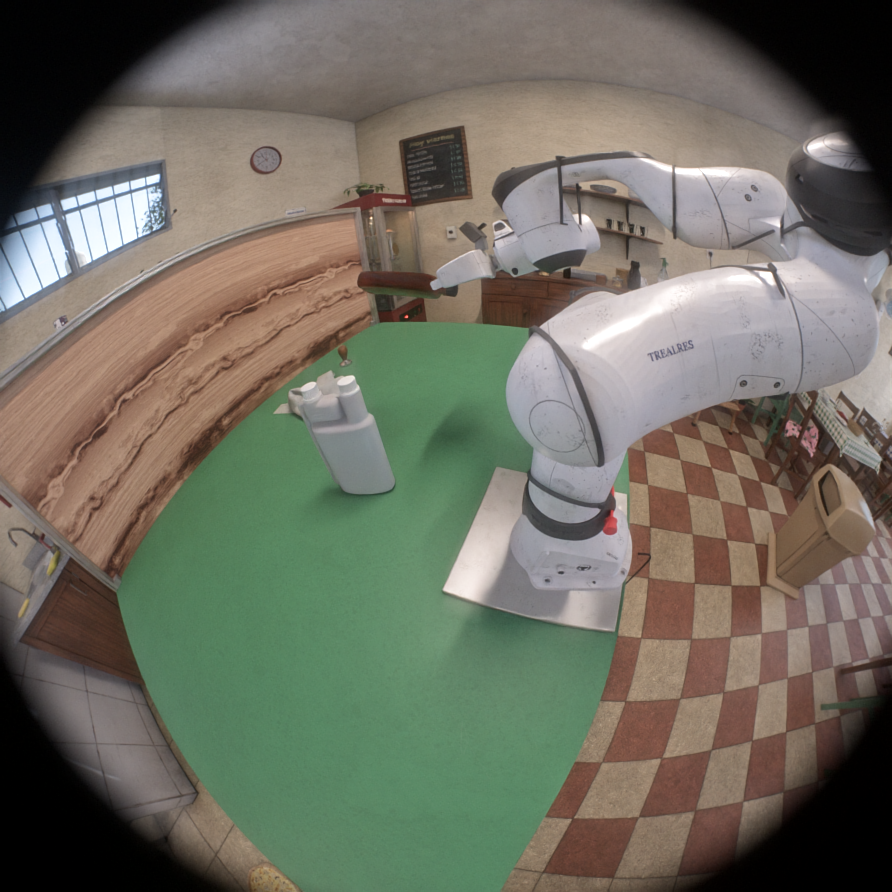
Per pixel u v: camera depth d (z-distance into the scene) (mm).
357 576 450
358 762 188
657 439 1667
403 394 880
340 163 1525
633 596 961
